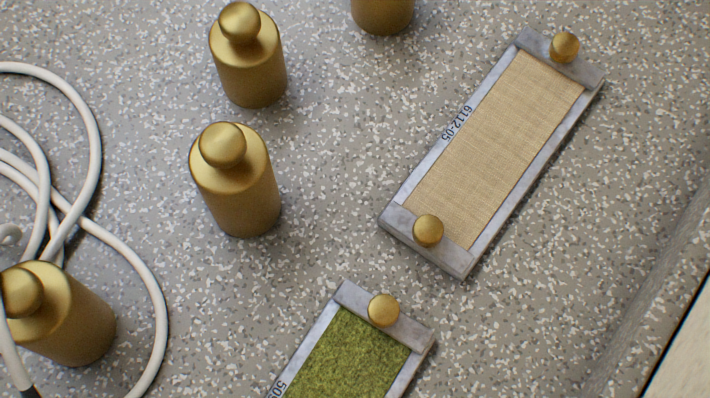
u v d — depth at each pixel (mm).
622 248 501
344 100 537
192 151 438
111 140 527
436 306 489
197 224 507
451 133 520
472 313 487
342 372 466
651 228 506
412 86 541
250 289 492
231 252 500
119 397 470
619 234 505
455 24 557
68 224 492
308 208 510
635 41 552
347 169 520
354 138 527
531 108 524
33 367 476
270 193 466
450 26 557
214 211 466
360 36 554
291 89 540
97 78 542
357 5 533
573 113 525
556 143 517
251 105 529
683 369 379
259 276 495
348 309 475
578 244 502
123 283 494
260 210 468
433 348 480
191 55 549
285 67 533
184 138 527
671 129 530
